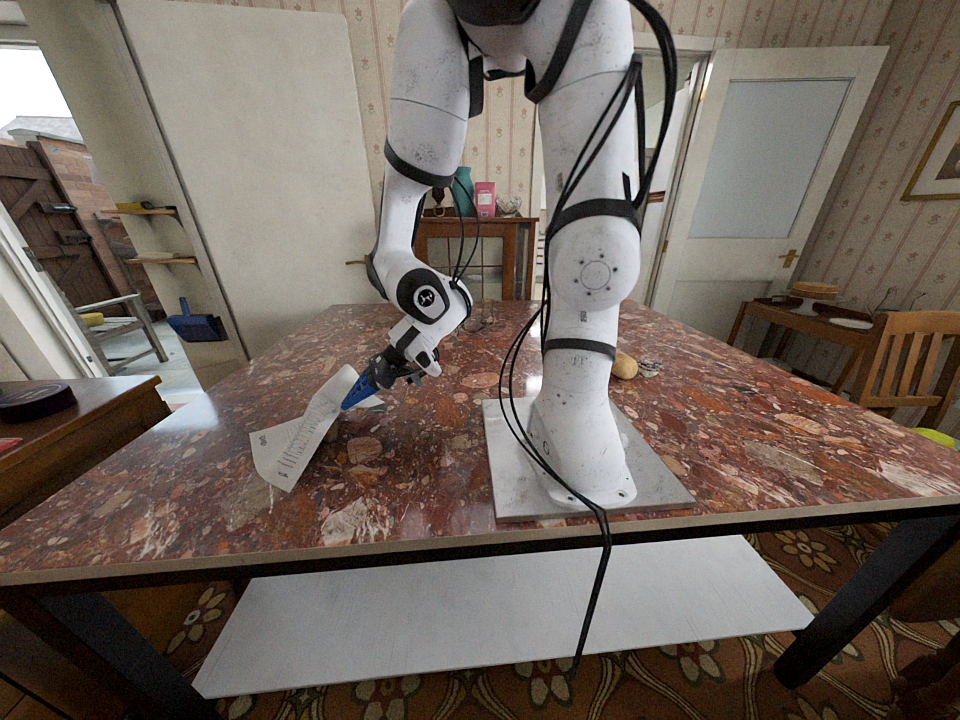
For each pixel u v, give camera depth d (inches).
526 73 14.65
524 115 62.31
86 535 16.36
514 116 62.21
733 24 59.44
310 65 50.87
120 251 134.67
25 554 15.44
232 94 51.08
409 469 20.65
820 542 48.03
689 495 17.99
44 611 16.67
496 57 14.70
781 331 83.86
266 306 66.29
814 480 19.74
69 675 23.53
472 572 35.47
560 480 17.18
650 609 32.09
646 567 35.96
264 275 63.60
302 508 17.87
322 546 15.80
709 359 36.70
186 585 33.91
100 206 131.45
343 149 56.33
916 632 37.58
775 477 19.97
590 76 12.29
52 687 22.55
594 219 12.92
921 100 57.25
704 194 70.26
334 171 57.58
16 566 14.91
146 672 21.67
